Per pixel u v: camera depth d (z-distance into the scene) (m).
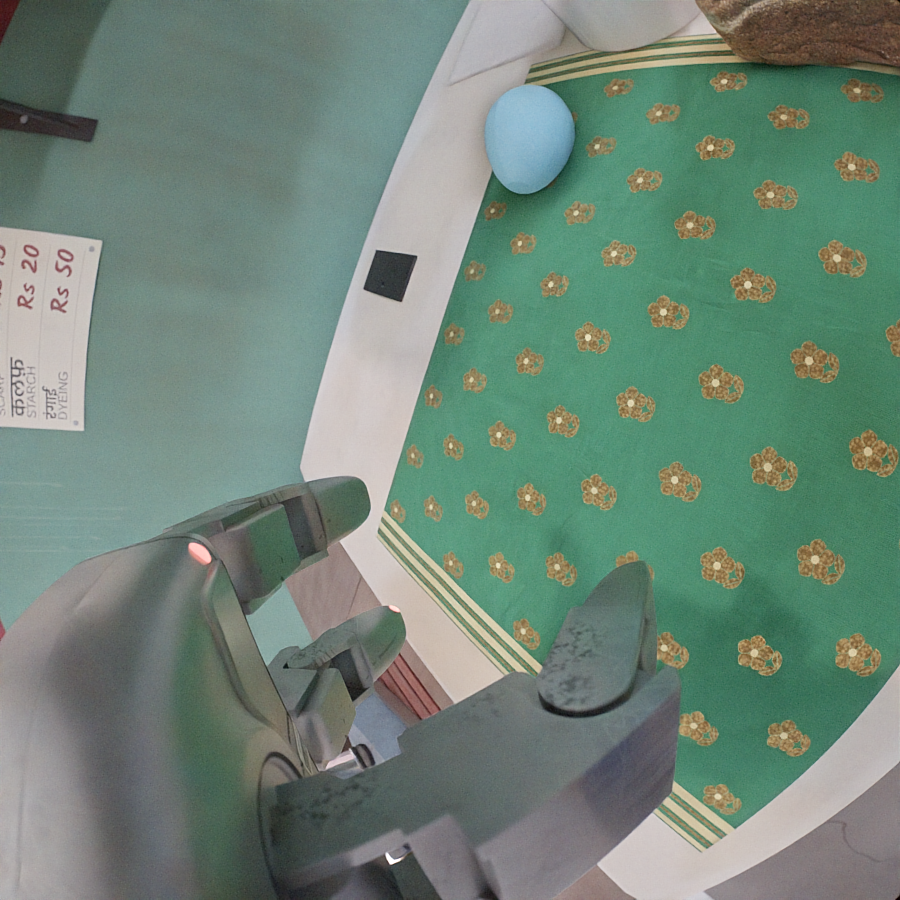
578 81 0.216
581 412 0.223
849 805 0.440
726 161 0.152
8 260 0.236
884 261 0.102
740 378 0.157
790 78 0.114
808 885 0.419
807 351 0.133
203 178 0.330
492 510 0.269
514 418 0.258
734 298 0.158
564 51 0.223
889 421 0.106
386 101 0.390
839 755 0.099
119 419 0.394
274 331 0.470
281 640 0.749
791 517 0.138
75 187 0.251
